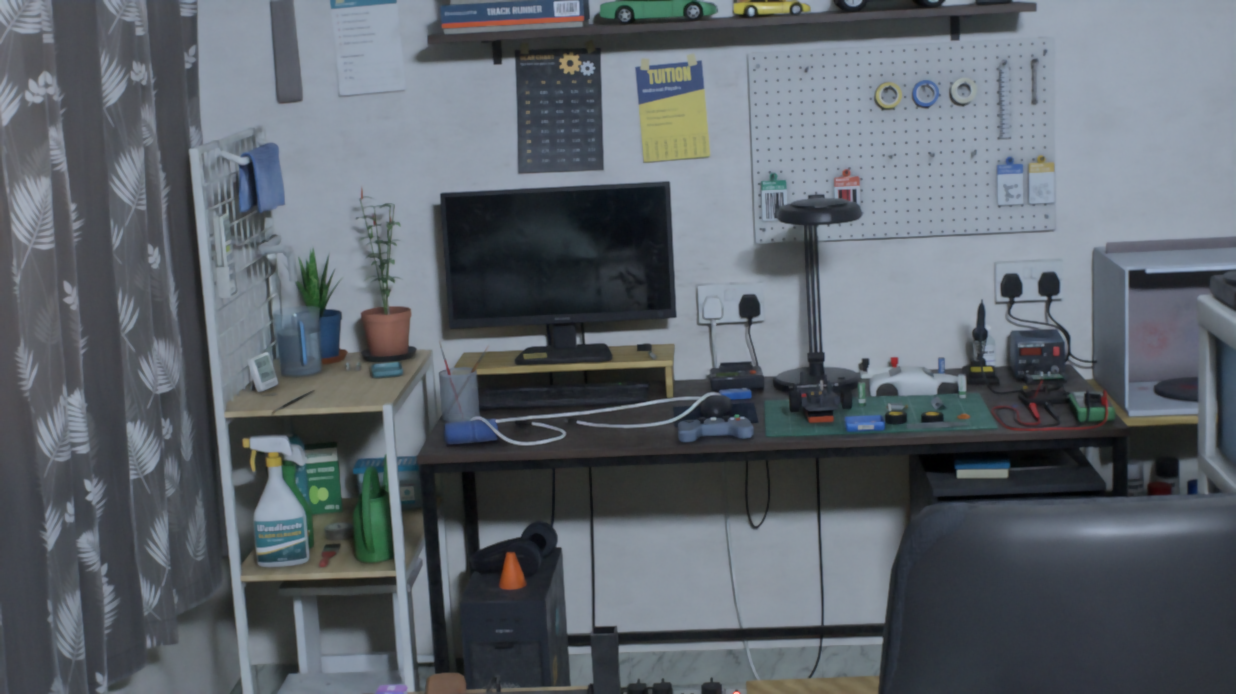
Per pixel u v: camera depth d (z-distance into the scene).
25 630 2.883
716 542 4.282
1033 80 3.999
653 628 4.331
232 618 4.281
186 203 3.673
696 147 4.091
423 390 4.246
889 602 1.595
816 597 4.296
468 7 3.862
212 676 4.099
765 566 4.287
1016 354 3.976
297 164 4.157
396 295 4.205
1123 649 1.521
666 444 3.614
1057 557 1.515
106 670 3.294
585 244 4.022
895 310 4.153
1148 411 3.784
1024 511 1.529
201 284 3.714
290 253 3.934
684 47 4.061
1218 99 4.025
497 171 4.137
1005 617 1.528
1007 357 4.161
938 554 1.548
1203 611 1.515
